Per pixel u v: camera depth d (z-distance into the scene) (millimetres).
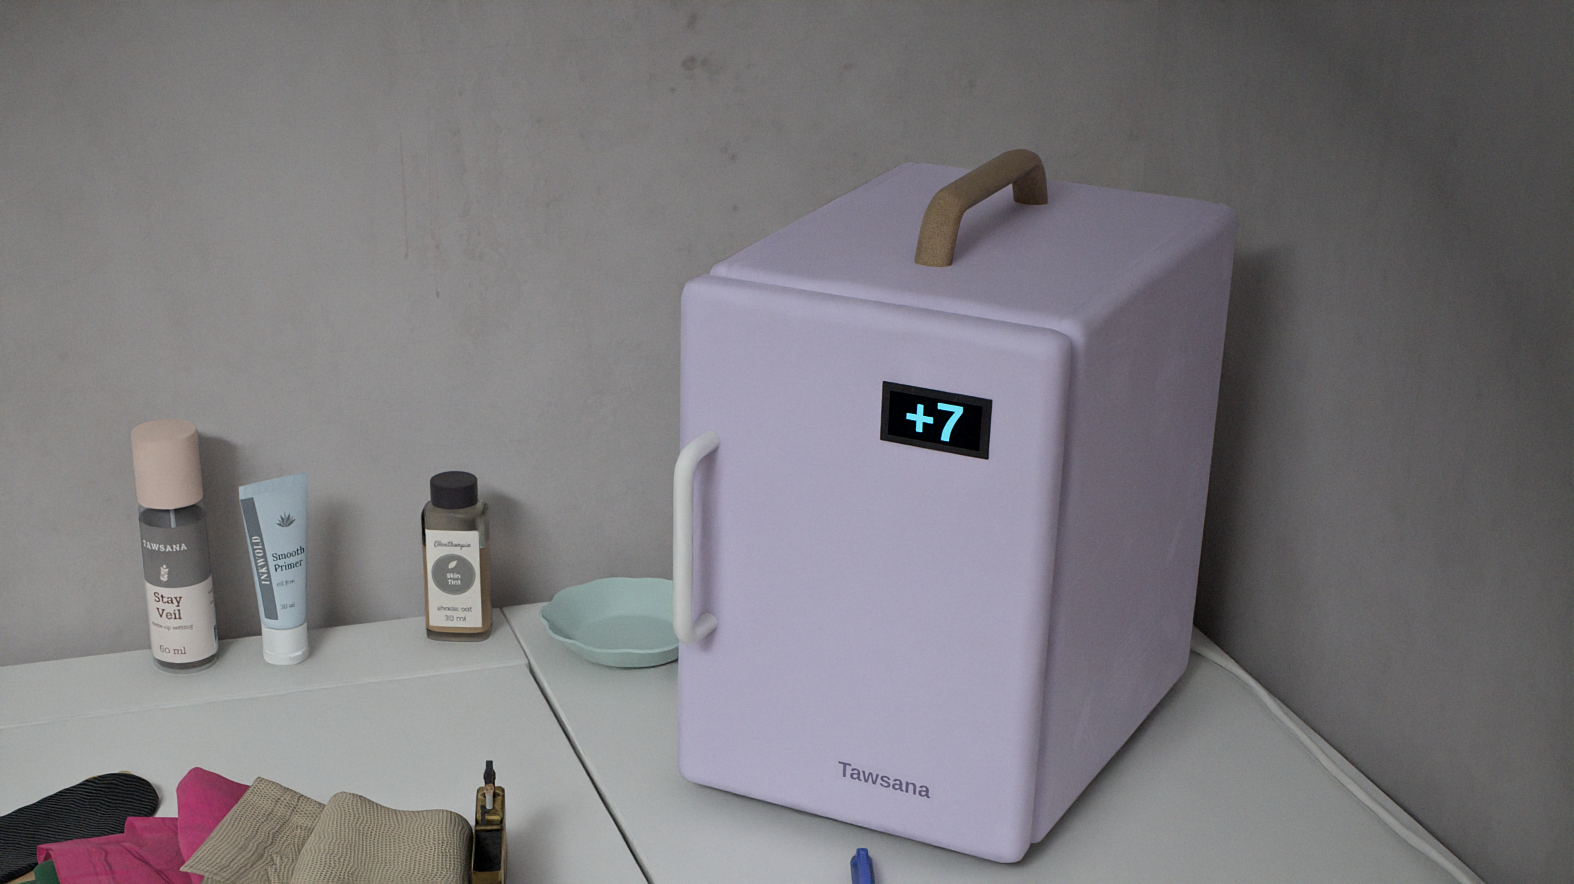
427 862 1104
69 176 1261
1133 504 1143
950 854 1159
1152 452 1150
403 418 1368
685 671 1174
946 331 1029
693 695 1177
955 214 1091
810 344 1063
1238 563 1361
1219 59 1302
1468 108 1091
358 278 1324
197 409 1337
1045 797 1137
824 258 1108
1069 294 1056
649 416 1404
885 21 1326
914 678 1109
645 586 1398
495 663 1350
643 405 1400
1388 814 1174
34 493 1337
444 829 1127
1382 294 1182
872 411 1061
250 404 1343
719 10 1302
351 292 1327
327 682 1332
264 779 1164
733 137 1337
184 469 1289
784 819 1191
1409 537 1189
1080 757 1167
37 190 1260
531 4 1276
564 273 1351
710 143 1336
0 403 1309
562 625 1368
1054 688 1109
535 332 1363
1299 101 1230
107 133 1255
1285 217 1260
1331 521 1258
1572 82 1016
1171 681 1278
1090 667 1146
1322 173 1219
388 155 1296
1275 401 1297
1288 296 1268
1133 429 1115
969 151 1374
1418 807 1214
